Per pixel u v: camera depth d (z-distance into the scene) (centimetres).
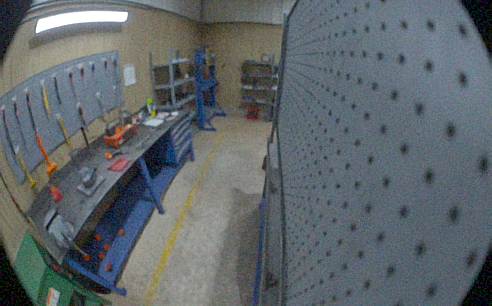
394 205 9.9
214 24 333.0
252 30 336.2
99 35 91.9
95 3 60.7
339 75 23.1
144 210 155.4
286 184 64.1
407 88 8.7
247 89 425.5
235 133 365.1
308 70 43.0
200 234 160.8
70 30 51.0
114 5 87.9
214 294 107.0
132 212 149.6
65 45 54.4
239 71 400.4
